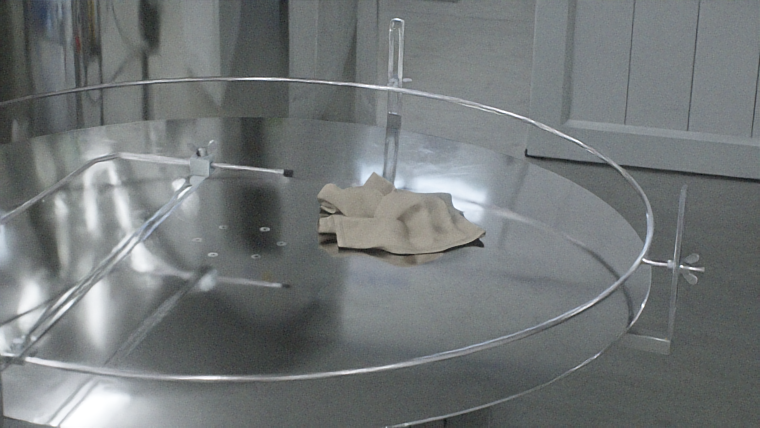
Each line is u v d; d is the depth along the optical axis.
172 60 3.237
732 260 4.420
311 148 2.553
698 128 4.983
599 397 3.670
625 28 4.934
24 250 2.151
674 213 4.734
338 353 1.893
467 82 5.886
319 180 2.422
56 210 2.285
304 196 2.359
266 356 1.881
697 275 4.320
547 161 5.122
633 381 3.746
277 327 1.953
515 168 2.491
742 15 4.837
